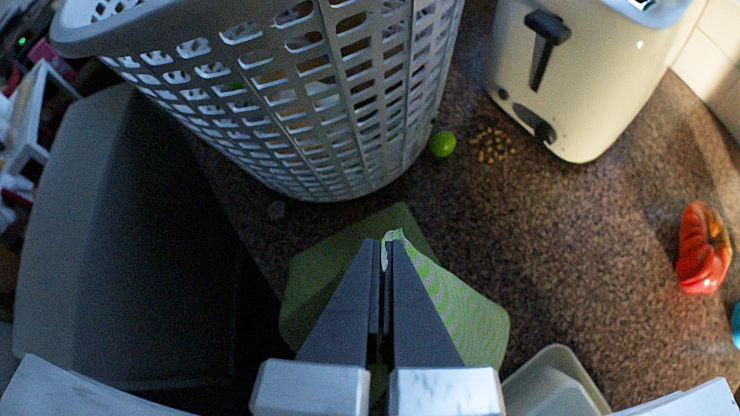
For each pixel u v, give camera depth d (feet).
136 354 2.310
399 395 0.164
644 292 0.894
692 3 0.564
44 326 1.689
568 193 1.059
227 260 4.079
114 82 6.497
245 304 4.154
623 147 1.086
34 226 2.047
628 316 0.879
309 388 0.167
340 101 0.575
